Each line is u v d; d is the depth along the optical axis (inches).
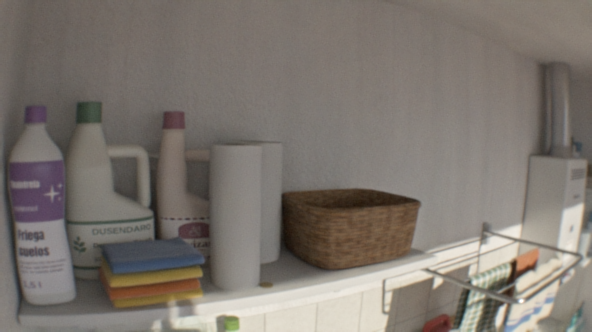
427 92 44.27
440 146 46.18
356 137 39.78
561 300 70.30
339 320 41.39
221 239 24.65
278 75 35.03
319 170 38.06
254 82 34.02
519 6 33.70
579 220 57.01
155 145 30.53
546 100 61.36
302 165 37.12
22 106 24.28
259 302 24.21
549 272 35.00
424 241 46.52
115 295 19.74
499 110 52.49
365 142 40.40
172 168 26.95
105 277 21.41
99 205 23.80
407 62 42.33
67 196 22.94
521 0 31.81
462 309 35.46
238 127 33.76
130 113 29.27
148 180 26.97
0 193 17.19
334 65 37.72
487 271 35.76
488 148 51.63
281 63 35.04
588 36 36.22
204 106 32.14
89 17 26.57
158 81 30.07
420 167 44.74
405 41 41.96
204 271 27.96
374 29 39.69
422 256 32.22
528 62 56.91
